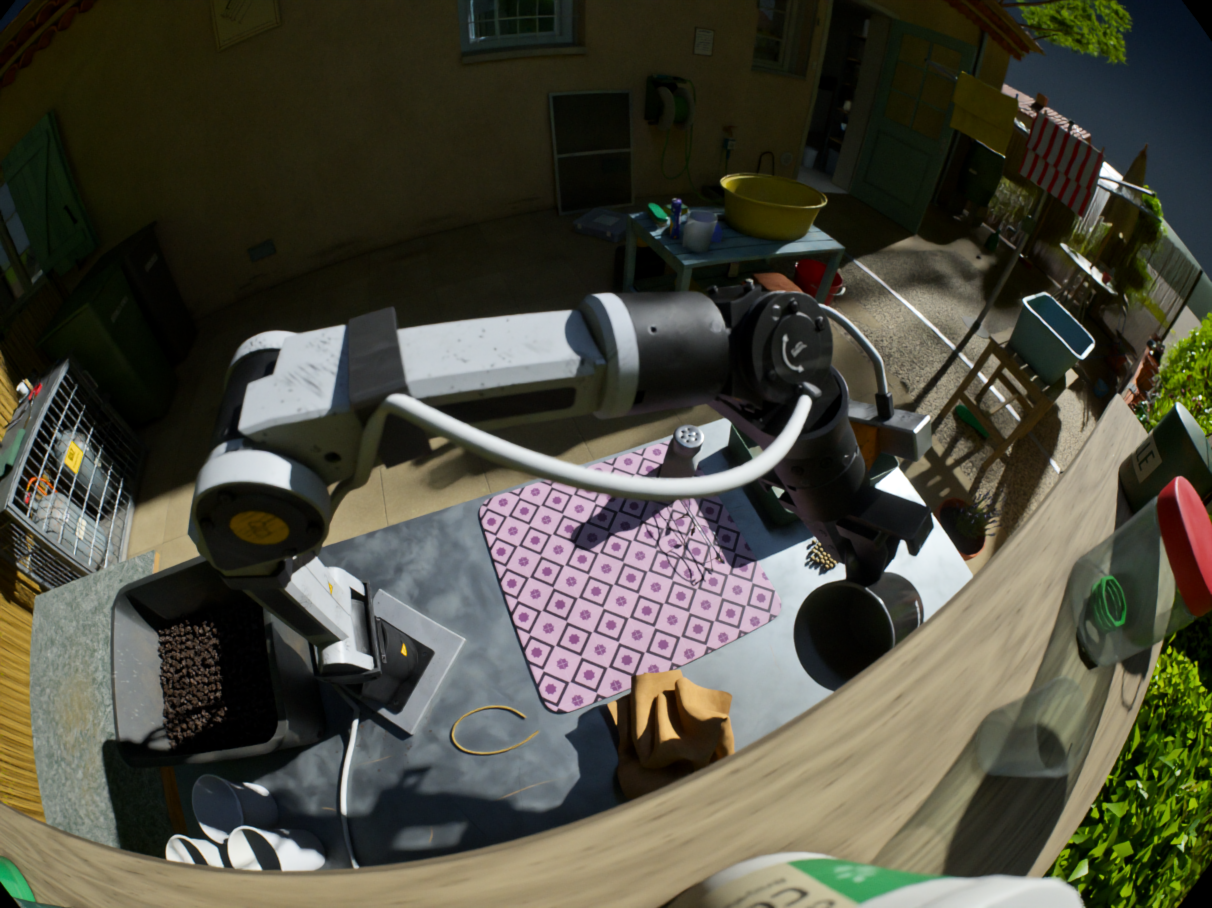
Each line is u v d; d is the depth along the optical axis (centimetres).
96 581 64.3
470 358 17.0
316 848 30.3
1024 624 14.3
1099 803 26.7
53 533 87.1
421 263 258.1
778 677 47.5
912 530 22.2
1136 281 223.8
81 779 31.5
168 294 187.7
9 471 62.6
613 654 49.4
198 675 39.8
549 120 250.0
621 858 10.4
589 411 20.1
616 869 10.2
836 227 317.9
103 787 33.8
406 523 59.2
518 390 17.5
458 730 43.3
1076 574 15.4
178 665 38.2
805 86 273.3
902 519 23.2
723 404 25.9
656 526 59.8
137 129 116.6
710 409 185.7
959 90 131.6
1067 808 7.8
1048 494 19.9
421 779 39.3
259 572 20.4
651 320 18.4
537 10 189.0
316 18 134.0
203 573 41.1
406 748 41.4
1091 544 16.4
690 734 39.2
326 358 15.7
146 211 159.5
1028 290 310.8
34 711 34.2
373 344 15.8
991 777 10.3
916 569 55.3
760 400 21.9
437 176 253.0
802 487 25.9
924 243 327.9
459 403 17.0
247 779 34.8
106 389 143.1
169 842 19.2
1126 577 14.6
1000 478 166.2
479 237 277.6
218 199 187.8
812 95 280.8
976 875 7.5
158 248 171.3
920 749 11.8
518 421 18.9
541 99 235.7
